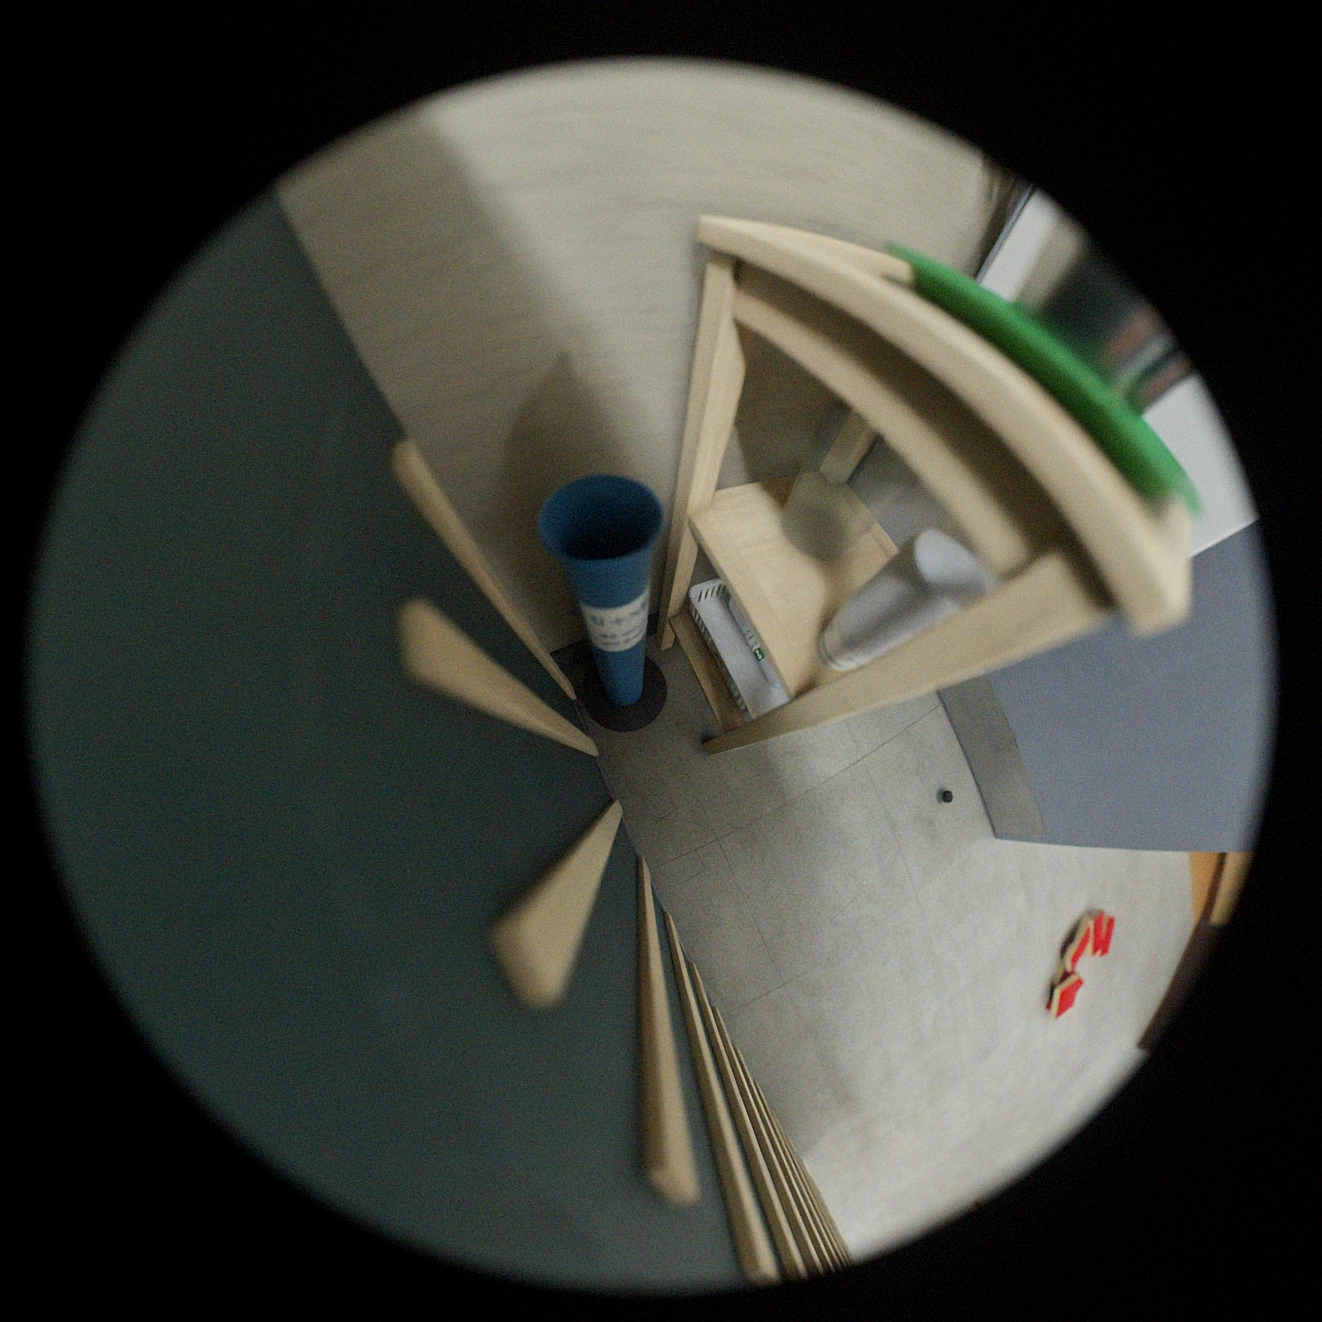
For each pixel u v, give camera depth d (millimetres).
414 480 159
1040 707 552
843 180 97
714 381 229
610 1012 140
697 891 715
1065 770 504
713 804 776
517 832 159
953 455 106
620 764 795
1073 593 77
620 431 314
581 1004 119
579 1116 64
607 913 243
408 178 58
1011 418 69
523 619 397
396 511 144
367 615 99
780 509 410
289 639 60
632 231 134
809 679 343
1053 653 493
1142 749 318
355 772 70
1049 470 66
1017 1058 481
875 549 401
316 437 80
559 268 147
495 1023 67
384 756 85
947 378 82
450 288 132
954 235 125
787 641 355
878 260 118
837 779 799
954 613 137
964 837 752
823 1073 551
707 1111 156
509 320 171
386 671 102
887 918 691
